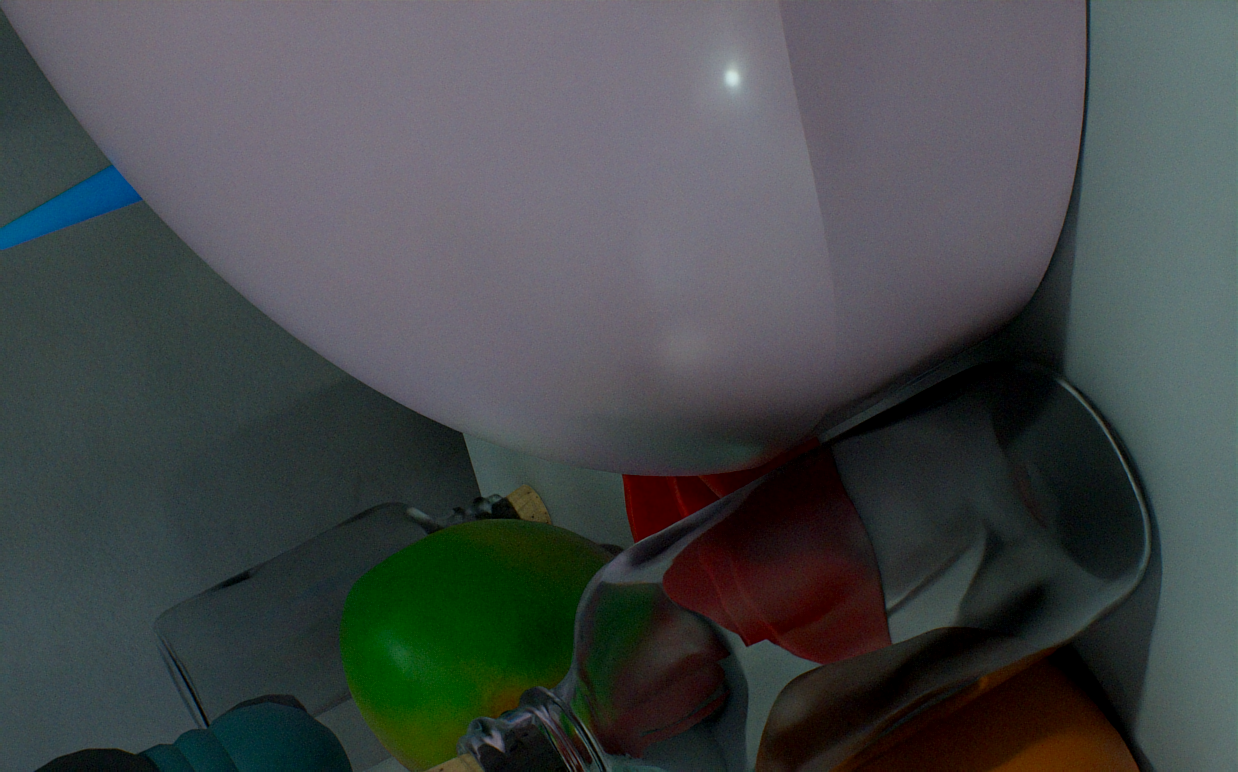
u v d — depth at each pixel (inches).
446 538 17.68
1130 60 9.23
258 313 21.21
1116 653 11.81
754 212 9.05
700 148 8.80
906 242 9.57
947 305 10.24
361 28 8.81
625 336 9.75
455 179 9.20
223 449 21.68
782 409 10.36
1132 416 10.56
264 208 10.16
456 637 16.70
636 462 11.23
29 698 21.73
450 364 10.52
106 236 19.96
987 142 9.44
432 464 23.15
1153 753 11.92
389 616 16.82
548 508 20.77
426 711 16.64
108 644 21.96
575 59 8.58
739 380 10.03
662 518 15.94
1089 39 9.44
